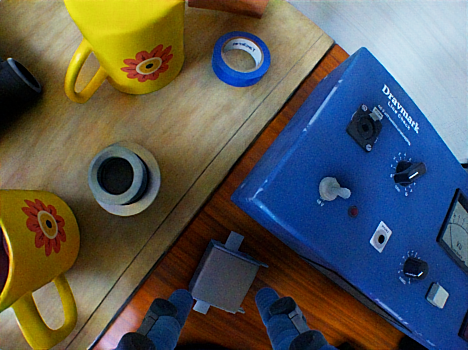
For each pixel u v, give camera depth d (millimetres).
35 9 201
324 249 152
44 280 136
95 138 207
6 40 193
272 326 104
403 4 194
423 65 228
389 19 214
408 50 227
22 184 187
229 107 235
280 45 254
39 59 199
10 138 187
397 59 247
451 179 187
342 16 252
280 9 260
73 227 181
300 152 154
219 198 226
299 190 151
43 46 200
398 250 166
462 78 209
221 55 218
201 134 228
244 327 220
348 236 156
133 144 185
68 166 199
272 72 248
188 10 236
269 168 163
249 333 220
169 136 222
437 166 184
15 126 189
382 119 172
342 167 159
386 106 174
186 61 231
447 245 177
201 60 234
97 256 198
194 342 208
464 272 182
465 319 177
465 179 192
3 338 173
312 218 152
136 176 160
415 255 170
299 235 150
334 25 272
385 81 177
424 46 211
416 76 246
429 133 185
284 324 100
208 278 189
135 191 157
